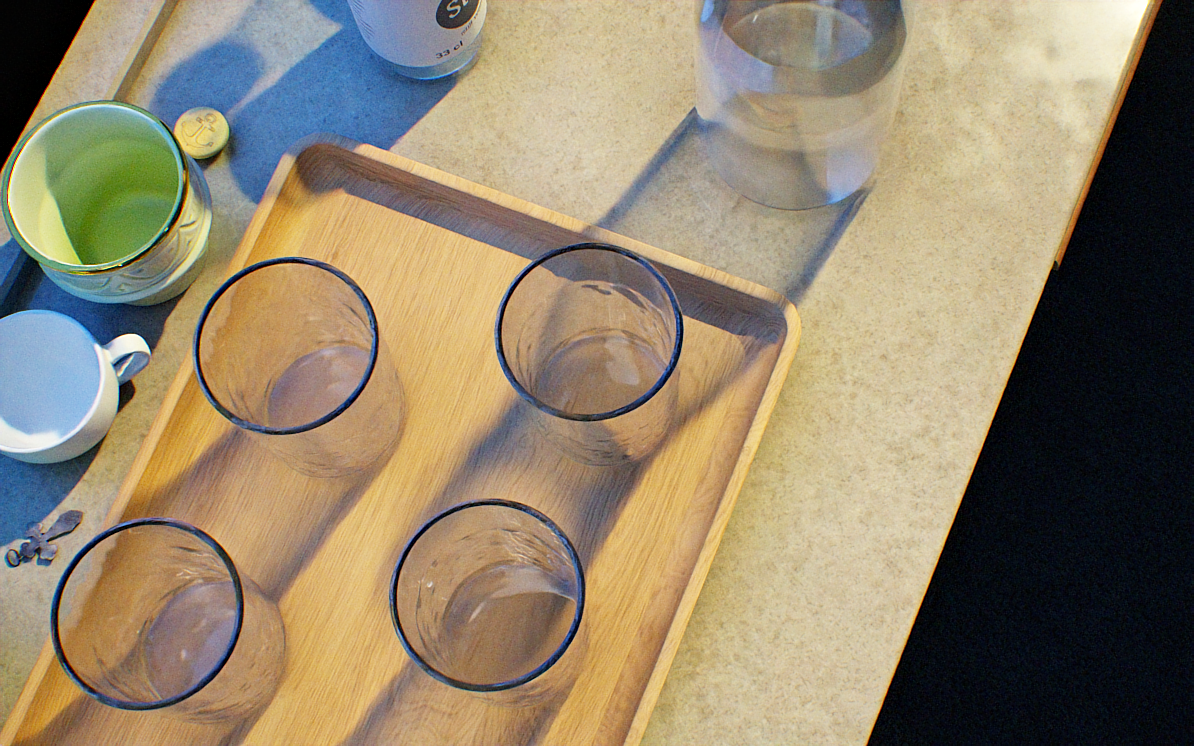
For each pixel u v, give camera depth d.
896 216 0.859
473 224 0.860
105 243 0.869
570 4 0.899
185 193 0.797
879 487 0.824
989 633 1.683
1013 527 1.709
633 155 0.875
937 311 0.845
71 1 0.896
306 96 0.892
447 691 0.802
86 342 0.828
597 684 0.800
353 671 0.807
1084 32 0.880
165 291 0.848
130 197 0.874
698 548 0.802
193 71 0.899
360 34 0.900
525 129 0.881
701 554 0.795
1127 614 1.681
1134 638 1.675
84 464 0.846
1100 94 0.871
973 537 1.708
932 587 1.697
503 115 0.884
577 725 0.795
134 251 0.867
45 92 0.883
